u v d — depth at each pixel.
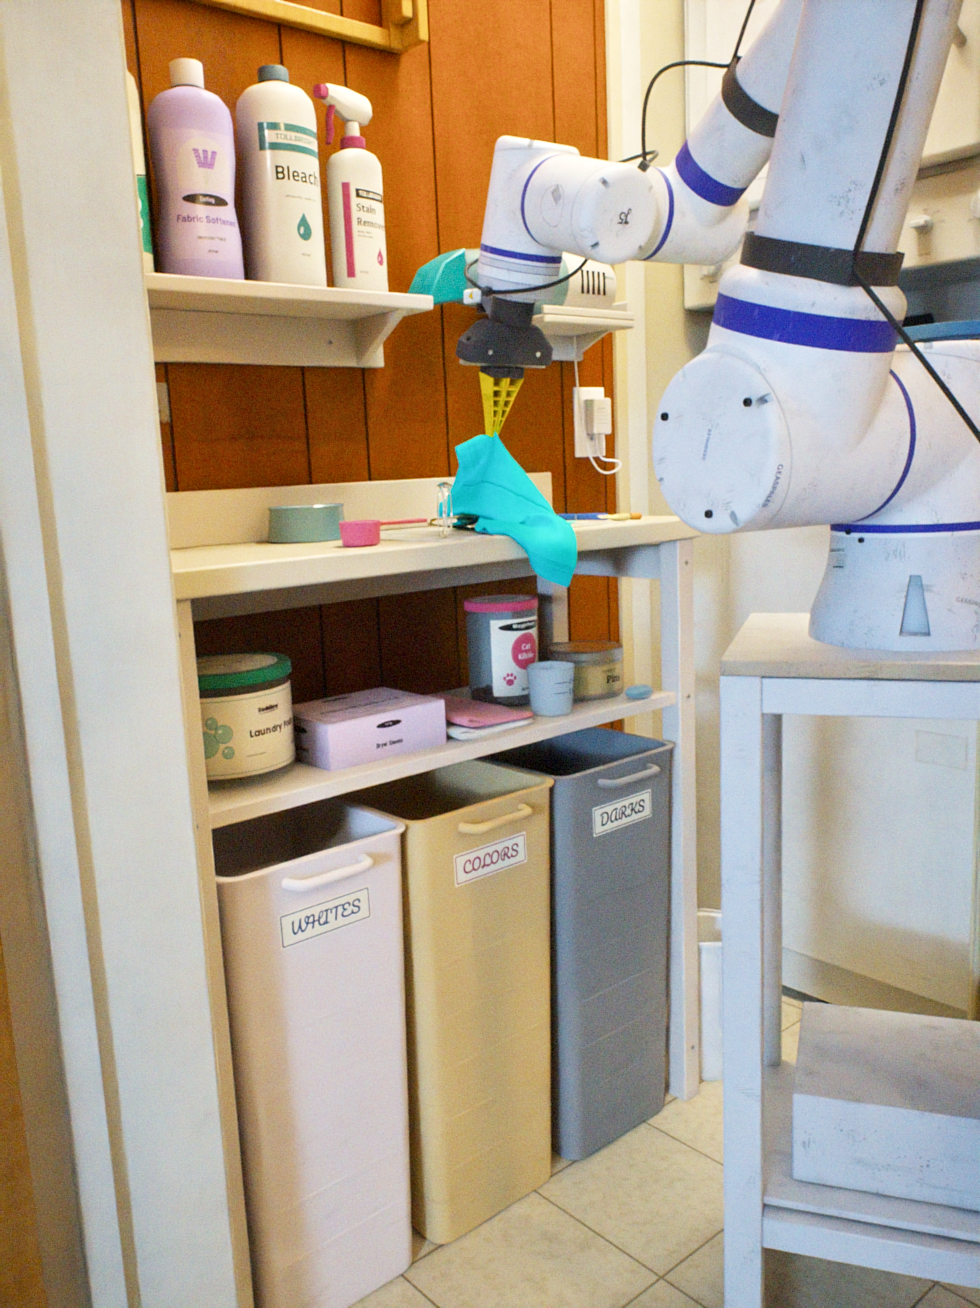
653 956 1.598
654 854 1.571
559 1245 1.384
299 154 1.318
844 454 0.923
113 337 0.915
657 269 1.916
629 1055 1.589
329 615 1.545
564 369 1.796
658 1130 1.612
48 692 0.899
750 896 1.058
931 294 1.835
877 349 0.889
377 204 1.423
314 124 1.341
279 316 1.429
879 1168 1.117
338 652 1.562
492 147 1.652
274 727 1.198
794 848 1.912
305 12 1.407
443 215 1.605
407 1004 1.346
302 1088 1.211
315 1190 1.240
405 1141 1.323
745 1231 1.122
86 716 0.933
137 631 0.955
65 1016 0.936
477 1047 1.383
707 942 1.811
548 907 1.441
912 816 1.731
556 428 1.797
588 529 1.397
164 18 1.308
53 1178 0.954
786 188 0.868
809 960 1.936
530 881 1.409
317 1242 1.251
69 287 0.888
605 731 1.673
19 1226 0.896
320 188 1.468
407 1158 1.330
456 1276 1.340
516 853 1.385
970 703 0.962
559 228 1.168
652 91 1.863
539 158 1.214
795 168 0.859
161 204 1.258
